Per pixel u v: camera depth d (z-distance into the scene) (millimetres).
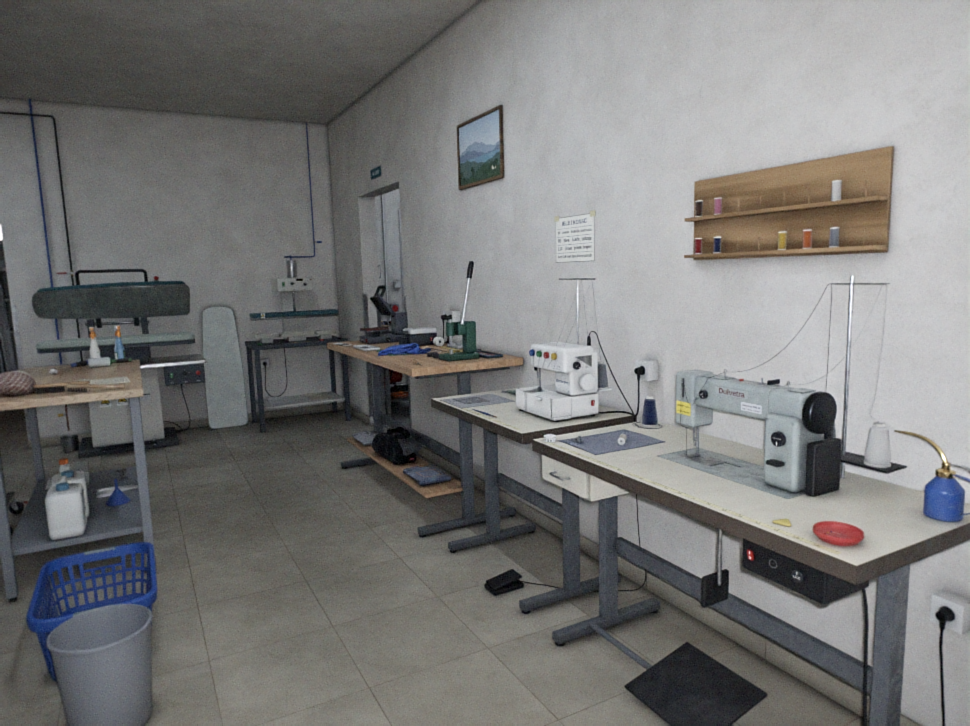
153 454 5215
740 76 2158
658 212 2545
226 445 5434
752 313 2202
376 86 5116
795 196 2006
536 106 3212
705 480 1845
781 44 2017
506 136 3483
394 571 3034
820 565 1371
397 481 4358
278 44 4169
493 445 3256
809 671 2121
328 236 6510
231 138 5995
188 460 5012
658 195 2537
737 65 2165
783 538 1446
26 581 3037
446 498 4001
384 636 2489
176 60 4417
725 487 1782
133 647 1960
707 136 2301
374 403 4727
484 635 2477
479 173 3762
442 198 4247
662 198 2520
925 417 1744
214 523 3697
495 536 3318
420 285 4701
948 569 1728
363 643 2446
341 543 3370
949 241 1655
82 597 2867
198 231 5949
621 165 2708
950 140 1633
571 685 2164
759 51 2087
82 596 2876
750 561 1566
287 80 4932
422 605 2715
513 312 3585
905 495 1683
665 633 2456
